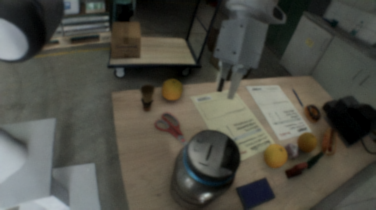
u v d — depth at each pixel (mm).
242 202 459
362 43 1824
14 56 231
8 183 481
